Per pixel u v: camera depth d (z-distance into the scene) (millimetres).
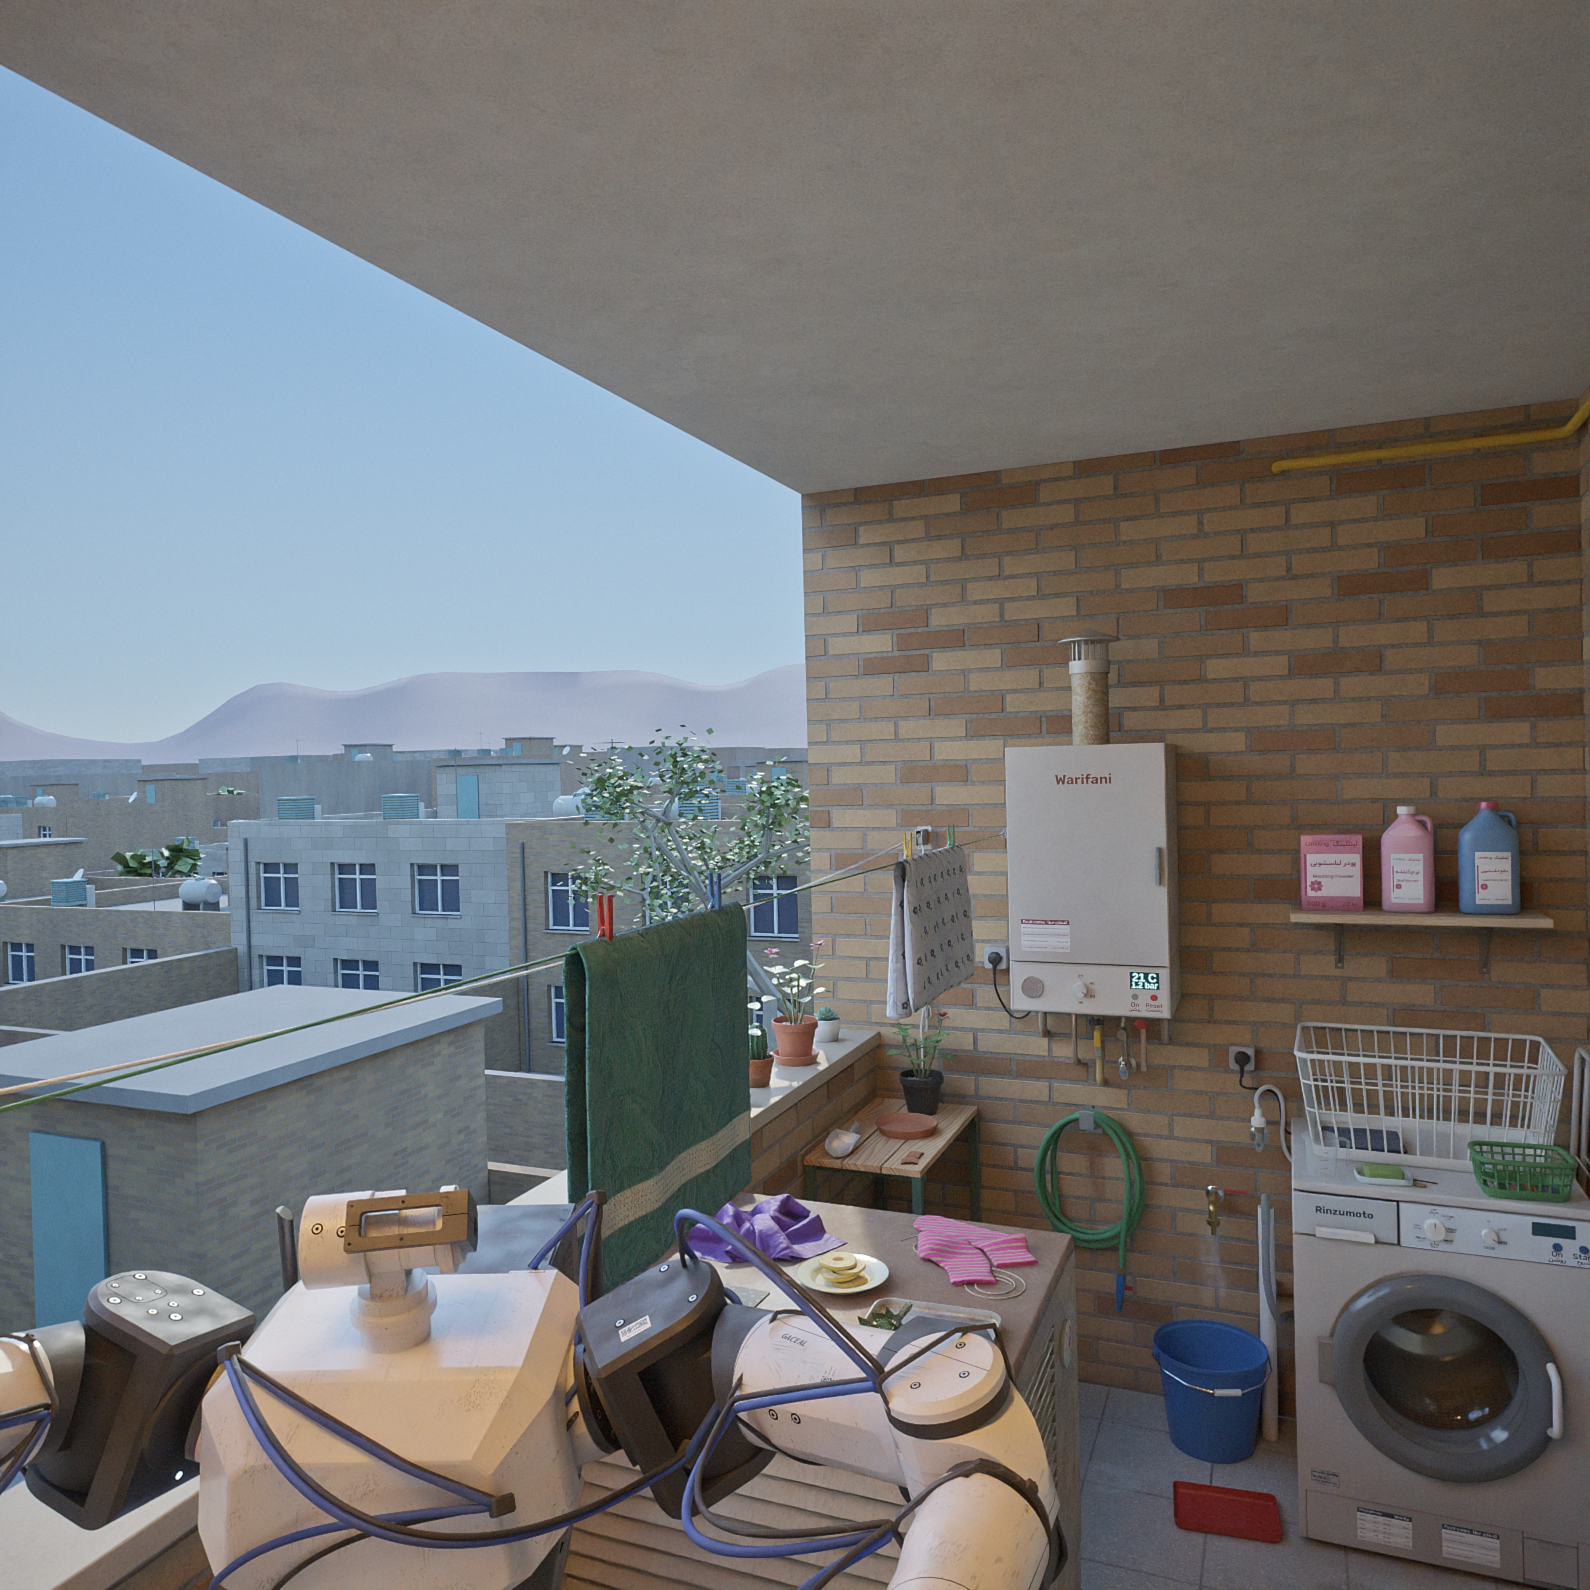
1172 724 3340
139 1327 886
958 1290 2132
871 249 1996
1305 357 2595
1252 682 3256
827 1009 3581
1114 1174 3432
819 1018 3571
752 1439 834
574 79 1485
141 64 1431
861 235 1942
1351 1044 3182
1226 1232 3316
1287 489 3211
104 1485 869
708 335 2370
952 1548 614
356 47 1409
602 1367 858
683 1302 895
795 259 2027
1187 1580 2631
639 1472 1895
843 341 2423
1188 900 3338
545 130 1601
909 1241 2357
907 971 2545
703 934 1651
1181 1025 3350
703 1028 1643
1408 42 1454
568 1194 1395
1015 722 3514
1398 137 1678
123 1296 920
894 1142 3231
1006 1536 625
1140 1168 3348
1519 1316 2532
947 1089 3621
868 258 2031
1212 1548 2736
